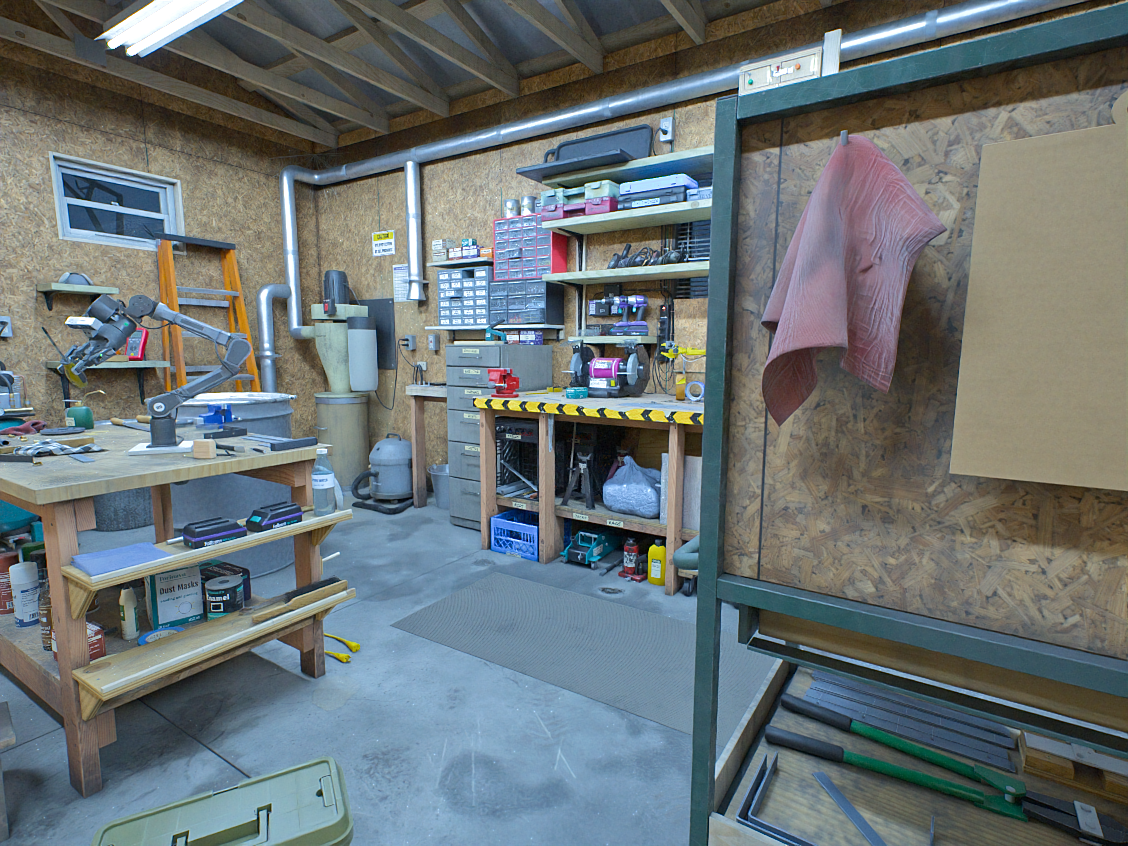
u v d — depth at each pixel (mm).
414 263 4286
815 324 552
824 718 1036
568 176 3291
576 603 2614
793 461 695
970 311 552
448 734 1735
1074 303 512
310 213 4937
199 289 4086
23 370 3518
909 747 960
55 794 1514
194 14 2694
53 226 3582
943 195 589
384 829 1398
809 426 681
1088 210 502
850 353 609
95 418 3822
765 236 684
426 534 3578
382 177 4526
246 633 1618
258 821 1165
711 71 2993
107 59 3491
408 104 4263
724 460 726
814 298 556
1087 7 2317
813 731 1023
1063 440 526
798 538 701
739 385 720
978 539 604
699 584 750
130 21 2836
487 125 3932
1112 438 509
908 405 625
